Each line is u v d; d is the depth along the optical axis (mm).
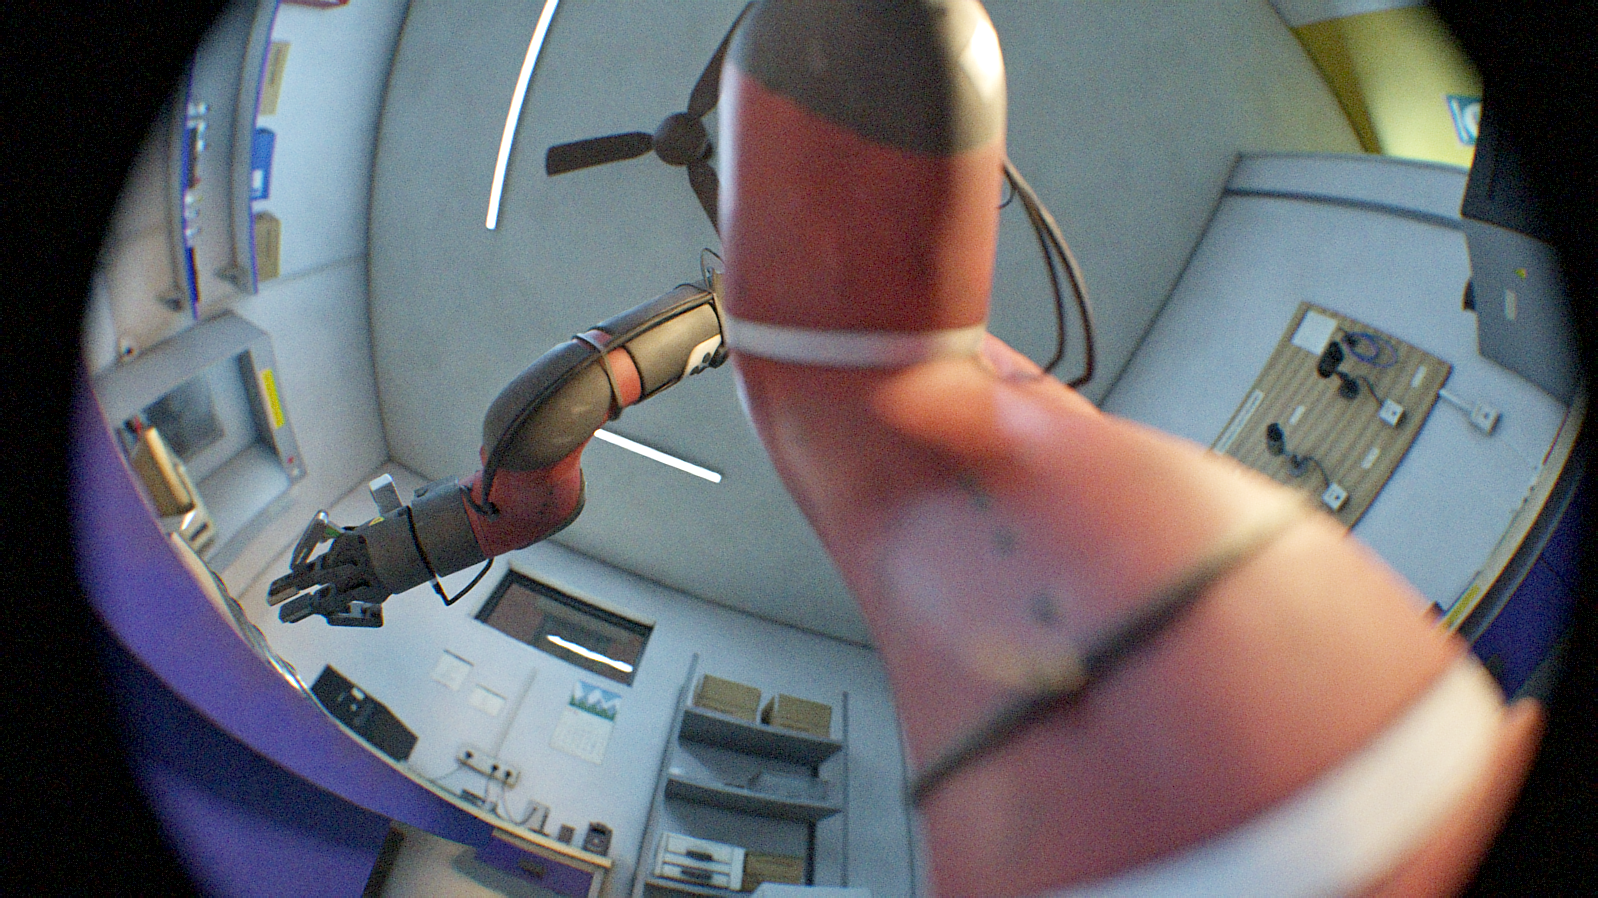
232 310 607
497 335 1764
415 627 1580
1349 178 567
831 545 173
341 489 1736
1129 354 1755
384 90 880
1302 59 641
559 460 283
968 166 122
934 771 65
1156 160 1226
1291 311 906
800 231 133
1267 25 617
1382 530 511
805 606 2789
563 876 824
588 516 2418
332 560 196
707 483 2247
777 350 161
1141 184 1303
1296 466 816
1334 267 708
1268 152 925
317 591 194
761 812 1682
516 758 1421
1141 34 897
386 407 1981
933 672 86
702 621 2638
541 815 1132
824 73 98
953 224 133
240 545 877
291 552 1271
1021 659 65
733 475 2214
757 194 132
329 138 745
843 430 158
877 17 85
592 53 1062
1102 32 939
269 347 727
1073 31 966
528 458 257
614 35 1028
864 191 121
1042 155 1308
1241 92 908
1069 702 51
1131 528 66
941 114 106
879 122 106
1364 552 554
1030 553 80
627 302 1708
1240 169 1111
